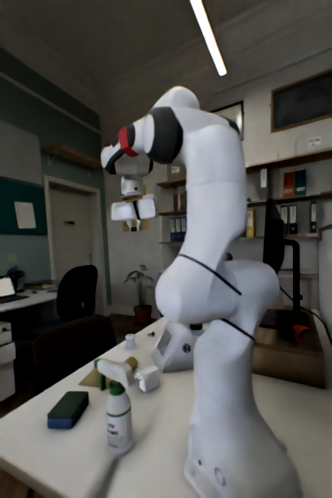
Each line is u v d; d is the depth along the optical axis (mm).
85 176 3712
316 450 504
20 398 1941
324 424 569
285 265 2892
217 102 3109
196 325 1127
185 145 453
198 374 458
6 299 2145
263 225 2967
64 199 3568
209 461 431
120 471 471
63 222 3538
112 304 4211
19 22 2722
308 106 2668
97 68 3372
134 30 2843
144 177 3698
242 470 383
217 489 419
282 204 2854
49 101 3171
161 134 449
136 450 514
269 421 579
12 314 2737
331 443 520
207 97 3162
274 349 744
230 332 454
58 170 3288
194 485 433
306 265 2793
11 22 2696
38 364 979
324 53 2593
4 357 1845
